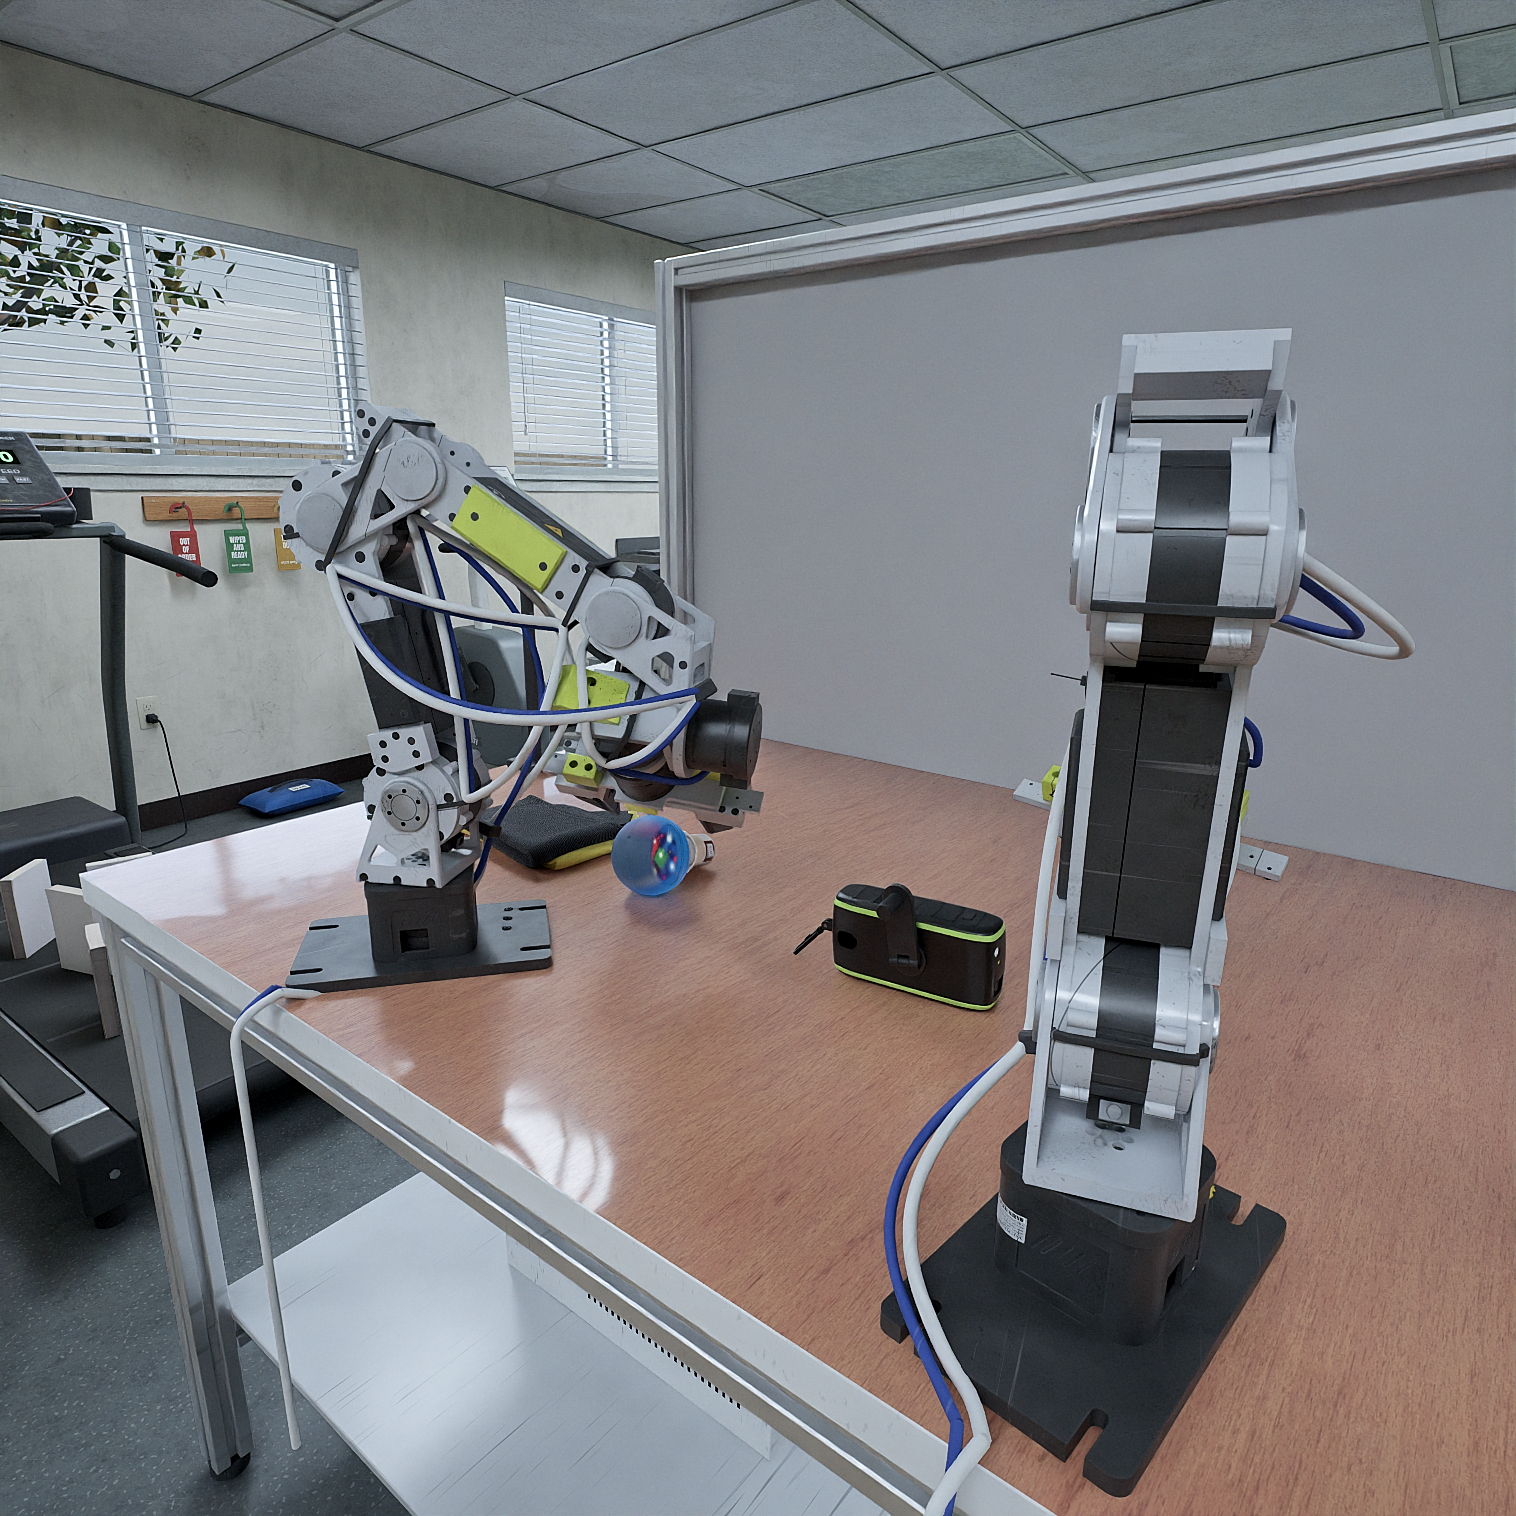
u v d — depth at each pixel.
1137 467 0.374
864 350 1.355
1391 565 1.028
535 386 4.609
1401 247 0.969
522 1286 1.232
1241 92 3.108
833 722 1.517
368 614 0.763
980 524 1.302
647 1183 0.581
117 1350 1.410
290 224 3.559
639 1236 0.540
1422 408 0.985
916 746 1.433
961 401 1.283
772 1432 1.004
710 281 1.447
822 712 1.526
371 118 3.403
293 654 3.833
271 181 3.484
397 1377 1.105
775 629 1.550
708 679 0.718
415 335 4.021
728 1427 1.045
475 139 3.600
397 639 0.762
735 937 0.899
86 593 3.238
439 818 0.799
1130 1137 0.491
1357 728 1.078
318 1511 1.192
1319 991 0.812
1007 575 1.293
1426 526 1.003
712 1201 0.567
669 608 0.764
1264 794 1.152
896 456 1.357
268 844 1.118
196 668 3.554
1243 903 0.984
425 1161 0.695
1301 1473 0.413
